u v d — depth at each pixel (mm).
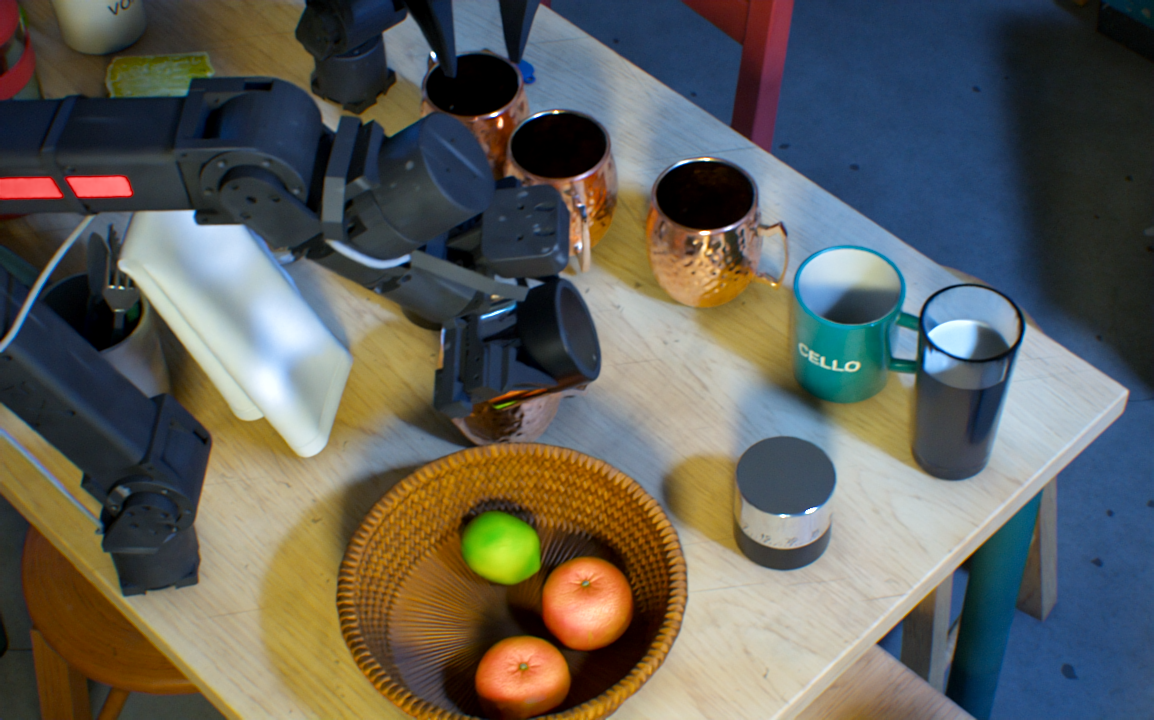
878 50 2926
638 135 1771
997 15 2965
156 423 1392
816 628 1452
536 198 1215
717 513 1517
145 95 1785
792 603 1466
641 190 1730
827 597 1468
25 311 1278
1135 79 2872
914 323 1523
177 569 1474
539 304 1330
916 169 2774
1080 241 2682
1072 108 2839
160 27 1879
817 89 2879
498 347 1263
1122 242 2678
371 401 1594
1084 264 2656
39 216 1731
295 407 1520
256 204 1160
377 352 1625
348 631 1375
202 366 1503
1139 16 2818
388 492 1447
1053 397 1577
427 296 1245
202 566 1501
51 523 1530
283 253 1674
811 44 2938
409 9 1442
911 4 2986
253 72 1837
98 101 1186
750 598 1470
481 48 1848
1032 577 2257
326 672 1441
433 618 1450
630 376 1602
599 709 1333
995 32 2942
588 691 1408
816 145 2808
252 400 1507
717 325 1633
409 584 1467
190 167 1163
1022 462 1538
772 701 1416
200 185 1163
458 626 1447
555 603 1412
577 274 1672
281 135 1155
